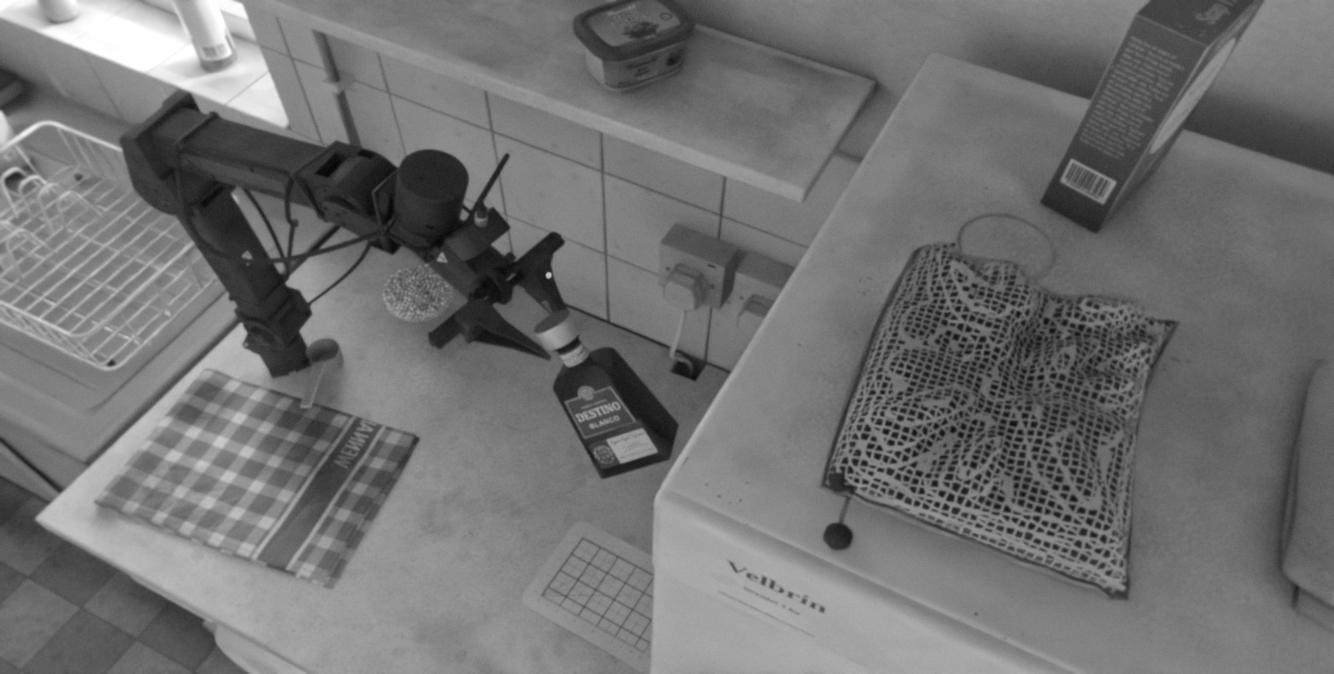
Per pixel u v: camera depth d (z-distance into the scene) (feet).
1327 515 1.572
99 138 5.215
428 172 2.836
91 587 6.724
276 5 2.997
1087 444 1.557
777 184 2.601
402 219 2.927
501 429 4.197
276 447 4.082
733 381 1.754
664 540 1.707
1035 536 1.473
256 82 4.698
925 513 1.520
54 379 4.297
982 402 1.590
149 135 3.128
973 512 1.493
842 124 2.736
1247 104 2.411
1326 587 1.503
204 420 4.147
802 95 2.806
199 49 4.629
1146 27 1.658
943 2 2.575
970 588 1.528
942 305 1.733
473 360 4.412
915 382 1.631
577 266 4.332
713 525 1.588
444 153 2.887
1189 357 1.824
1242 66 2.345
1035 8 2.471
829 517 1.594
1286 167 2.162
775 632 1.863
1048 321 1.740
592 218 4.003
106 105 5.228
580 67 2.847
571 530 3.912
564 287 4.517
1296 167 2.163
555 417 4.244
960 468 1.504
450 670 3.564
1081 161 1.917
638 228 3.912
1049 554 1.474
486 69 2.826
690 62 2.880
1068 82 2.586
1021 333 1.707
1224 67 2.367
